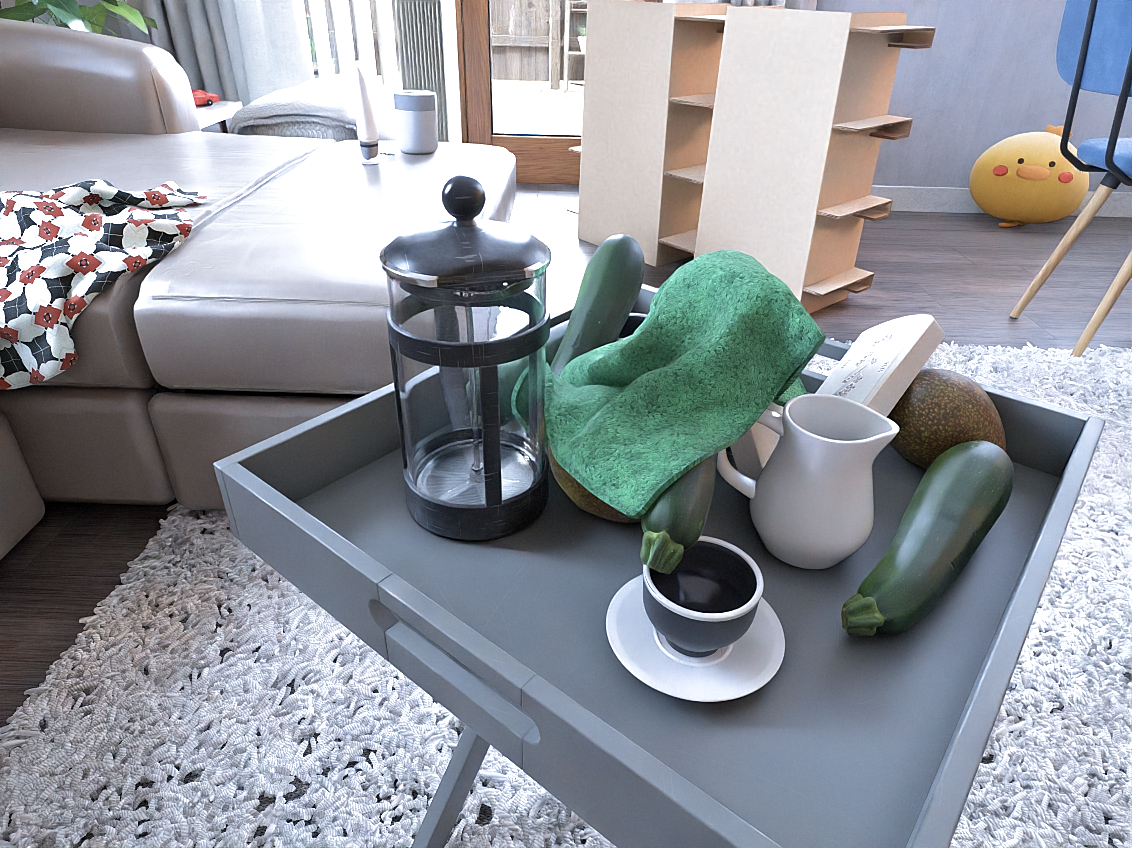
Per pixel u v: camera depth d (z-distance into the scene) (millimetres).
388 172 1437
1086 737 843
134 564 1069
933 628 423
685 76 2044
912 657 405
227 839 734
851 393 540
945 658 405
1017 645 347
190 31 2551
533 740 336
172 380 1000
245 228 1115
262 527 449
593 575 455
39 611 1014
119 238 1019
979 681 330
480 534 474
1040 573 390
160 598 1011
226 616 983
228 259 1012
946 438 517
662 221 2216
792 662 400
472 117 2978
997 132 2750
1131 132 2737
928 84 2672
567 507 513
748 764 347
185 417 1038
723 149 1950
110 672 903
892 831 321
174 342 964
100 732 831
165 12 2545
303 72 2587
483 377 415
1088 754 831
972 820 771
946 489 460
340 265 1000
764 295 417
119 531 1161
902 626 401
